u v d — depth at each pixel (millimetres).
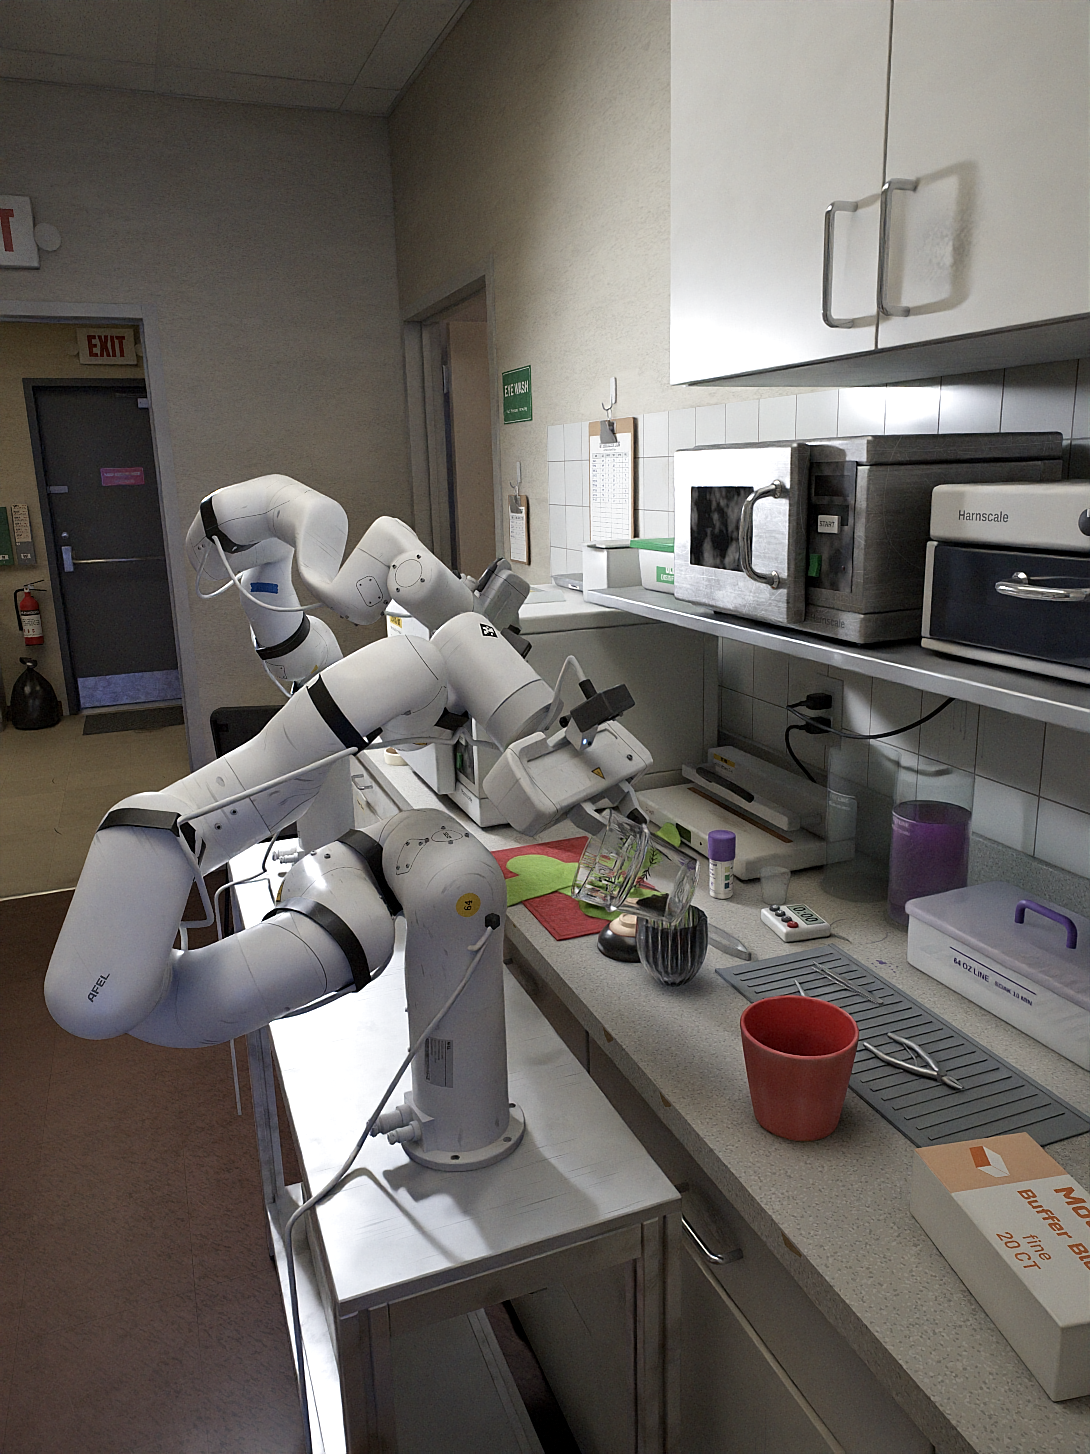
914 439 1044
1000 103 851
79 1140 2399
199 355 3617
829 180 1058
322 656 1671
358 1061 1160
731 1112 970
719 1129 946
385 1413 864
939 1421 664
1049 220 820
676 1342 968
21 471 6376
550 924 1373
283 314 3690
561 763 941
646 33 1960
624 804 980
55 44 3000
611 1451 1338
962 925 1164
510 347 2813
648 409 2121
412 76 3309
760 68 1144
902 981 1204
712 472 1254
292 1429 1657
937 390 1367
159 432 3613
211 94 3422
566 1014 1322
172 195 3483
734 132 1203
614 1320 1273
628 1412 1012
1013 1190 770
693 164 1293
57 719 6518
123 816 816
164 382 3585
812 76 1065
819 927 1313
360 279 3761
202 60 3148
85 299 3453
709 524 1273
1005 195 856
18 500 6403
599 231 2237
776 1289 899
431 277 3415
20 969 3251
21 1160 2334
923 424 1398
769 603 1172
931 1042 1071
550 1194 939
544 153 2460
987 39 856
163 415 3606
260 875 1708
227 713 3197
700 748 1863
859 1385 796
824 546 1110
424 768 1886
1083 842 1231
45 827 4581
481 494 3967
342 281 3740
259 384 3709
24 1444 1644
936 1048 1057
